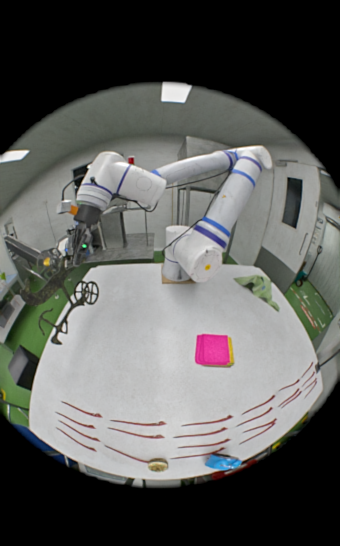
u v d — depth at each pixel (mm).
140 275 783
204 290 660
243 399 222
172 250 566
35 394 170
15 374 328
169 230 564
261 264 1639
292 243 906
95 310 558
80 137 641
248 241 1920
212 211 383
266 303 550
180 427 188
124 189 257
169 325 497
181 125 734
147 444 137
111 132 808
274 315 476
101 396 263
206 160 307
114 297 630
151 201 302
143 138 1142
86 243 262
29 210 1656
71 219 2156
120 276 780
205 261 423
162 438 158
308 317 999
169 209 2205
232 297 608
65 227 2256
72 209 217
